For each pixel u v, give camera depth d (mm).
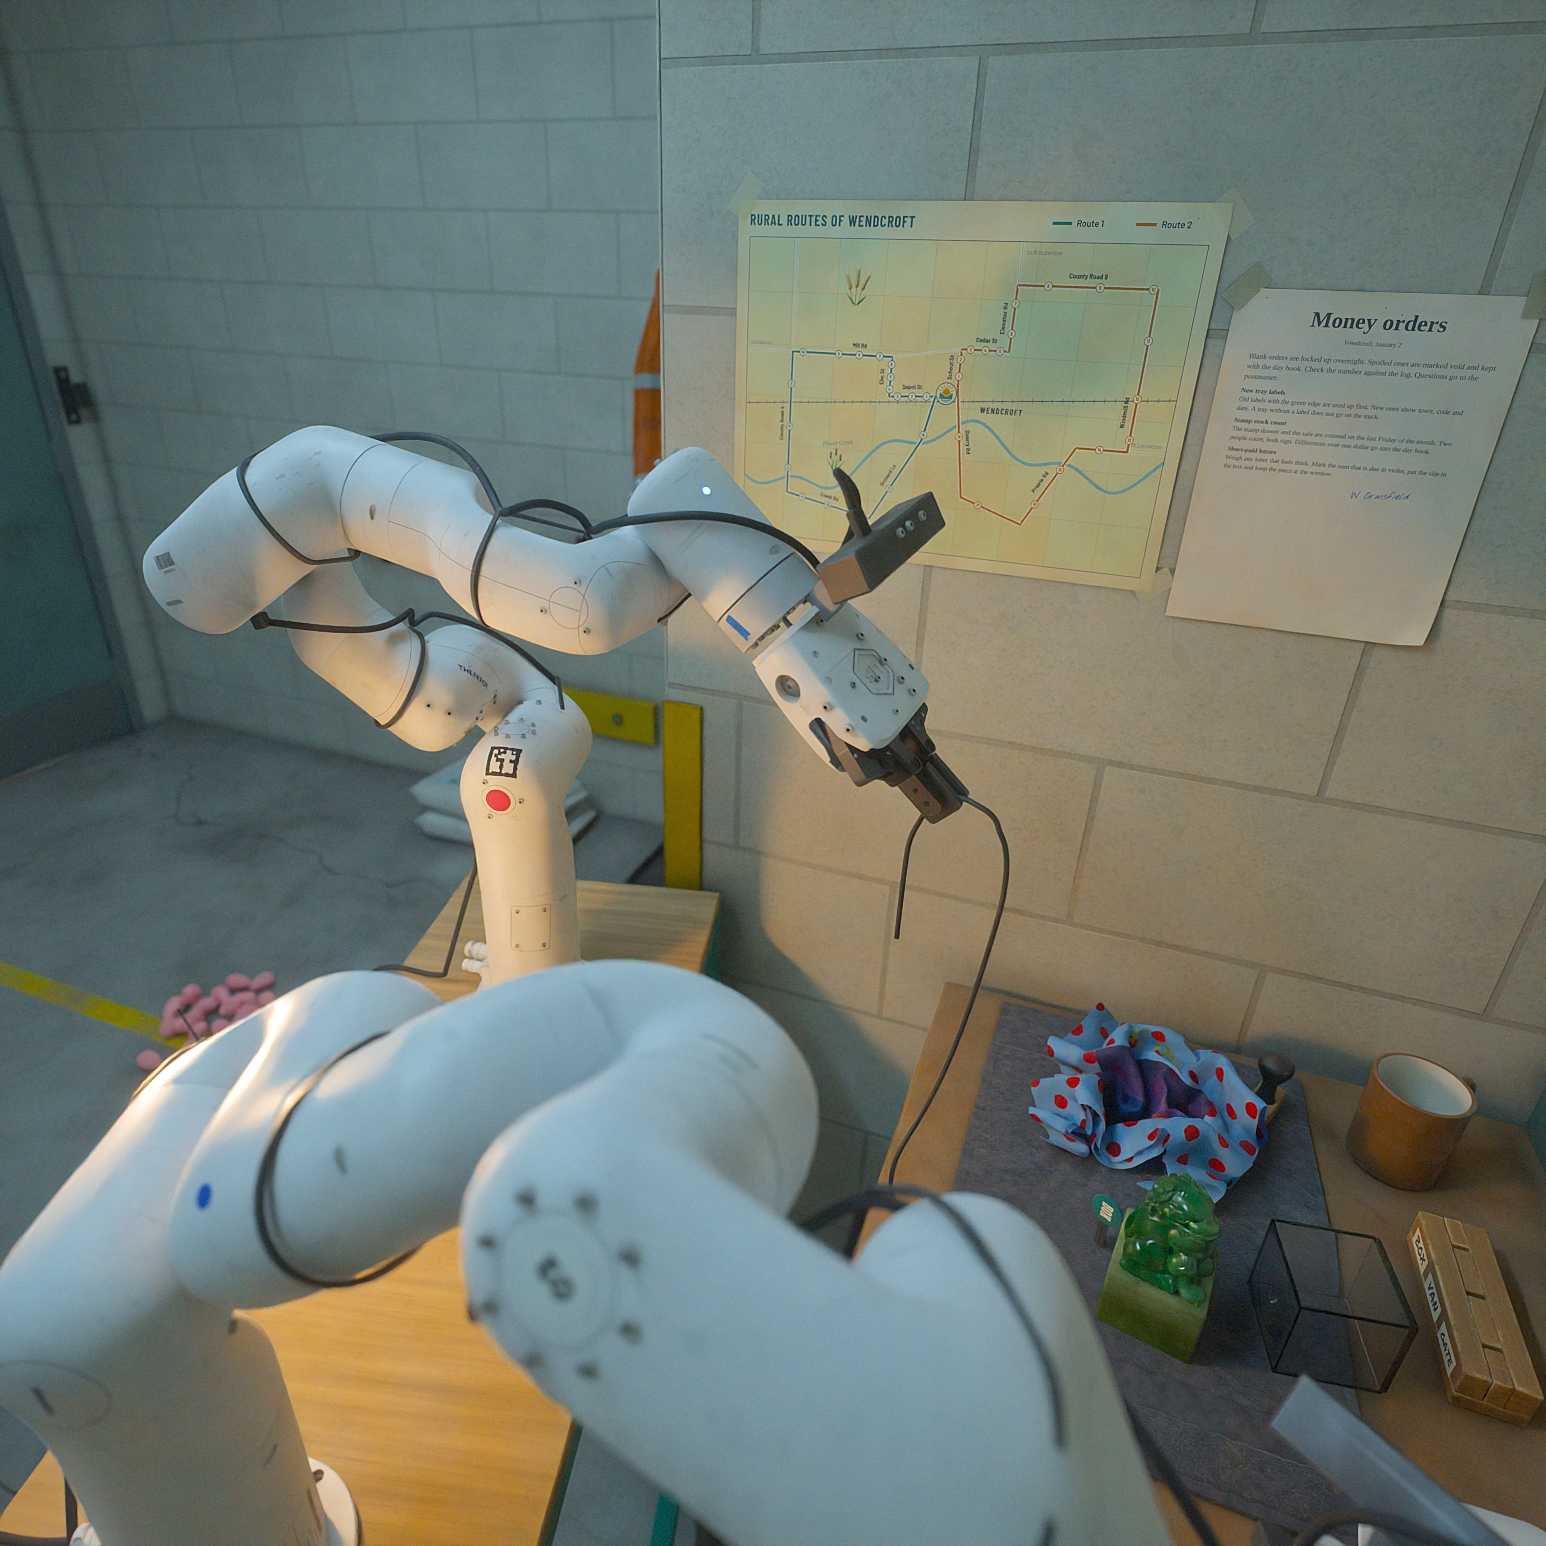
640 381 2580
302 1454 538
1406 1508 397
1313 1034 1034
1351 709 891
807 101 849
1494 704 848
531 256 2640
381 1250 381
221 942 2627
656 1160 273
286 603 867
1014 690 998
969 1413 244
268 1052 443
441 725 874
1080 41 765
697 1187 269
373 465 706
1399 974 975
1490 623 825
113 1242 416
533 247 2628
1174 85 755
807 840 1164
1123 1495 302
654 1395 258
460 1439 639
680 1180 270
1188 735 953
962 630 992
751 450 993
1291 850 963
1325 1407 430
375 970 1076
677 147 902
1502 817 883
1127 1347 736
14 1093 2121
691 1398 255
